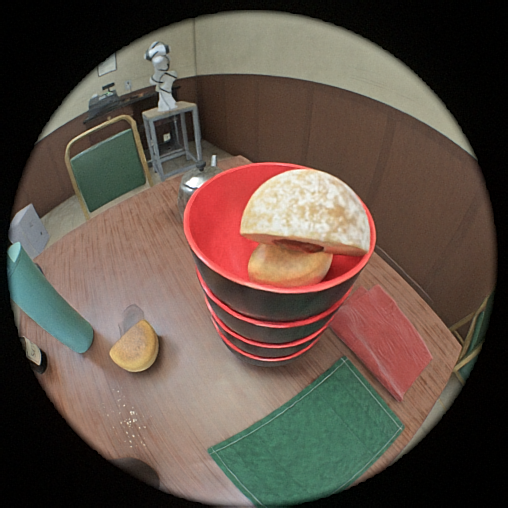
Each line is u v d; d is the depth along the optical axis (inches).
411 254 42.96
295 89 47.34
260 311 5.72
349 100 37.08
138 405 10.02
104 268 16.72
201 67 75.07
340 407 10.06
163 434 9.01
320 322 6.66
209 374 11.81
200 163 16.51
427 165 29.99
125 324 13.57
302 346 8.28
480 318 22.49
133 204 22.58
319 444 8.65
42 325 7.98
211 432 9.45
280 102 54.68
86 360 11.33
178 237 18.95
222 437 9.27
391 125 32.39
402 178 37.05
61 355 11.07
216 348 12.90
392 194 41.35
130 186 38.65
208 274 5.62
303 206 4.92
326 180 5.09
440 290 37.62
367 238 5.00
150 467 7.03
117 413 9.35
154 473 6.71
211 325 13.89
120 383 10.77
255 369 12.07
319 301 5.33
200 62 73.17
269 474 7.54
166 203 22.29
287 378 11.66
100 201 35.75
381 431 8.47
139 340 10.88
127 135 32.35
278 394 11.04
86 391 9.80
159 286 15.72
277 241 5.92
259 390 11.23
